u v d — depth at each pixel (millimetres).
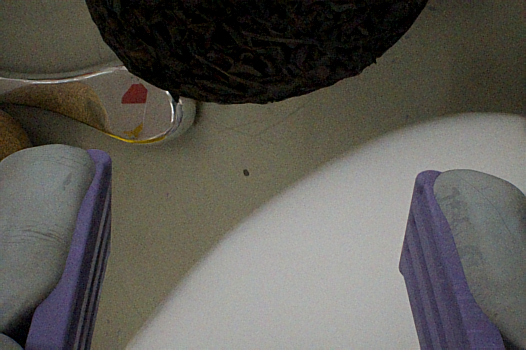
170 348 172
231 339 168
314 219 190
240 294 177
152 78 245
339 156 223
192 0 219
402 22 225
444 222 129
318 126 301
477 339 113
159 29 232
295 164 309
